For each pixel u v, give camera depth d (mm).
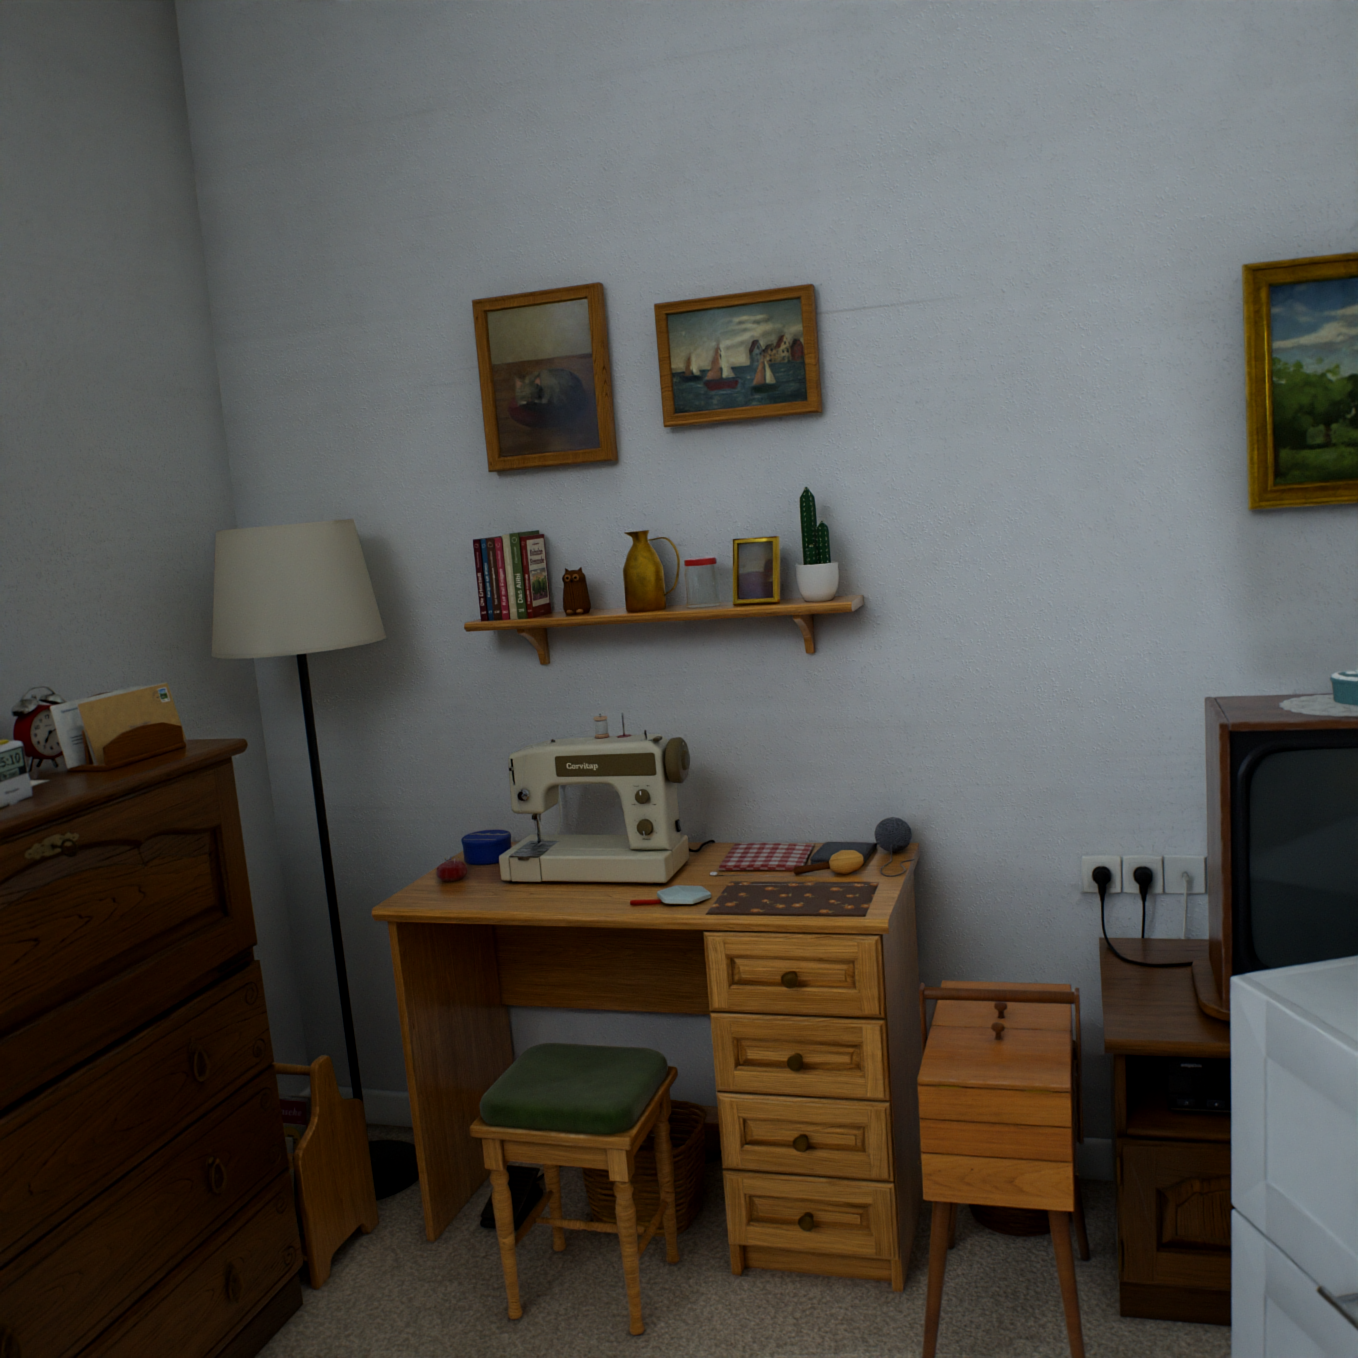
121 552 2763
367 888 3212
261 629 2692
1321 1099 1727
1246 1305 1951
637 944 2967
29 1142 1878
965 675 2691
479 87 2794
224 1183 2282
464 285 2878
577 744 2667
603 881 2645
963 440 2616
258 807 3198
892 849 2688
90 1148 1994
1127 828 2644
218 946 2317
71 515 2626
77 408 2650
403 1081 3276
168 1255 2153
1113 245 2473
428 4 2797
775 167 2637
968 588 2661
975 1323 2330
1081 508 2570
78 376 2655
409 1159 3078
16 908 1876
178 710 2924
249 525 3143
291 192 2967
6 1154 1836
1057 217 2494
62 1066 1972
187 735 2951
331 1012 3307
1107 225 2470
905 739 2751
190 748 2332
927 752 2741
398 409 2975
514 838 3067
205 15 2959
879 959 2328
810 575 2626
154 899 2162
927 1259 2538
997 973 2774
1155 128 2417
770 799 2862
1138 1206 2245
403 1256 2698
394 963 2655
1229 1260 2213
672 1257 2590
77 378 2653
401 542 3028
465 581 2996
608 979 3004
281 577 2693
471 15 2773
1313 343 2370
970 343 2581
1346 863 2072
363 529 3052
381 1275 2634
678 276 2733
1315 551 2455
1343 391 2368
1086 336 2514
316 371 3022
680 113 2676
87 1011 2002
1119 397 2515
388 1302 2540
